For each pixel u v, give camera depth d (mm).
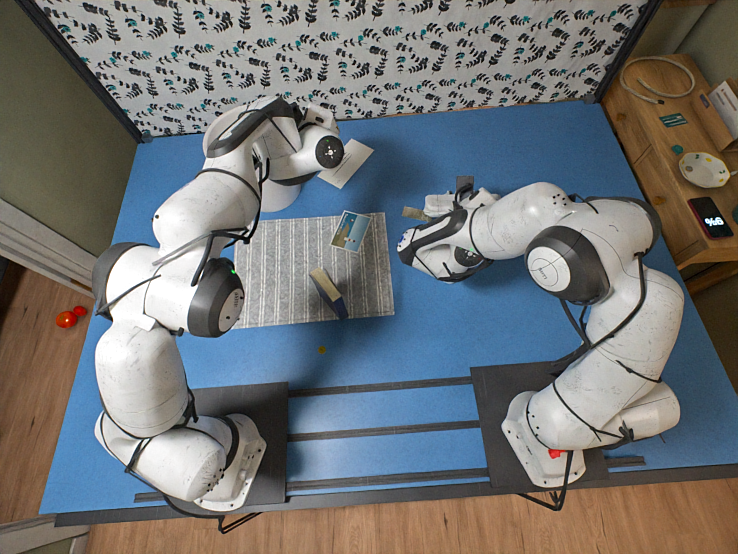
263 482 939
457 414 1009
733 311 1391
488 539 1490
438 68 1321
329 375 1070
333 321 1139
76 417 1054
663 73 1451
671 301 477
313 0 1098
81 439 1028
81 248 1624
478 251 710
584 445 622
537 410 651
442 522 1522
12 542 1252
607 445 645
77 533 1509
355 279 1191
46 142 1497
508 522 1511
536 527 1500
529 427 873
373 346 1100
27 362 1900
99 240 1747
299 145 794
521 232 606
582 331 574
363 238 1253
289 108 758
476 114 1479
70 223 1588
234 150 622
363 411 1024
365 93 1396
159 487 624
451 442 980
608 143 1384
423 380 1032
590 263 480
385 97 1423
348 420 1016
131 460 617
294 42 1206
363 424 1010
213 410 1019
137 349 492
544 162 1360
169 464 616
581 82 1428
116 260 524
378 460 970
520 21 1190
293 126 774
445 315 1130
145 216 1344
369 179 1366
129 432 556
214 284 520
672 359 1043
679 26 1464
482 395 1002
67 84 1621
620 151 1365
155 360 505
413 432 977
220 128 1188
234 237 555
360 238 1254
